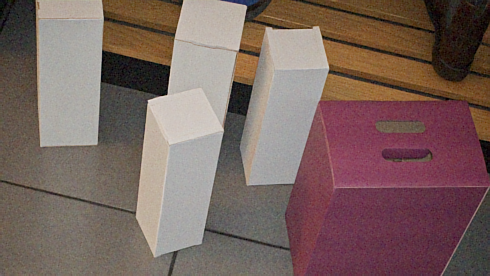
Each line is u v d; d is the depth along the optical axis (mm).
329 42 2189
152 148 1839
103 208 2063
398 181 1759
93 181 2094
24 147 2117
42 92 1993
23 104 2172
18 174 2082
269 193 2125
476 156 1801
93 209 2060
